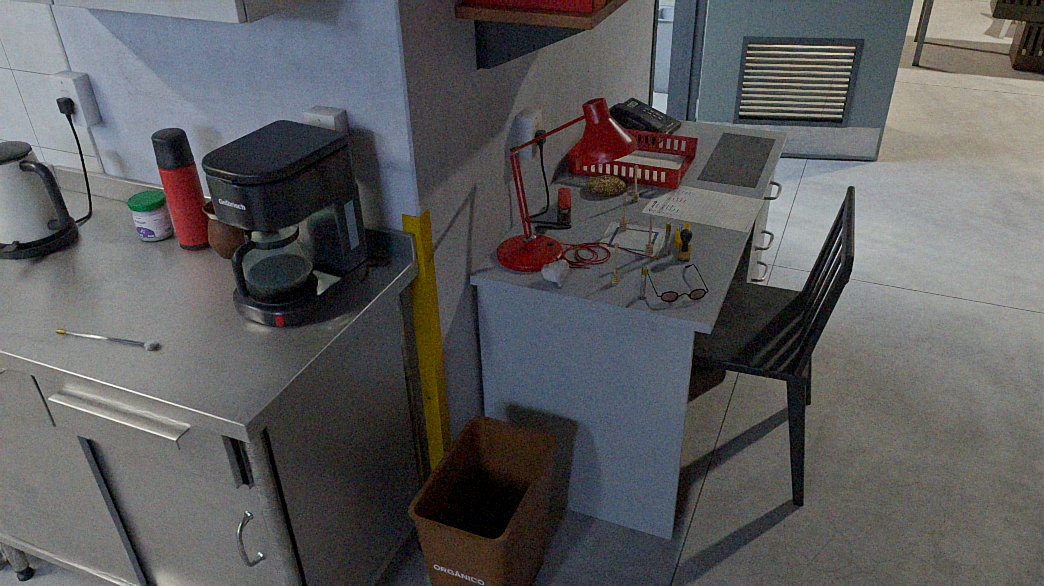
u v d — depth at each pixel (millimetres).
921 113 4890
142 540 1826
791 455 2281
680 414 2013
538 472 1901
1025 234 3643
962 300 3214
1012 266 3419
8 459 1829
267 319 1565
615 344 1979
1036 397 2724
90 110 1916
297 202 1474
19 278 1745
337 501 1720
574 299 1938
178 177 1731
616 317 1936
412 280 1827
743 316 2389
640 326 1923
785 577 2146
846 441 2567
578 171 2497
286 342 1531
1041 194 3968
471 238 2004
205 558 1753
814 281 2368
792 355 2234
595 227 2221
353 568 1846
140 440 1518
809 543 2237
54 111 2004
